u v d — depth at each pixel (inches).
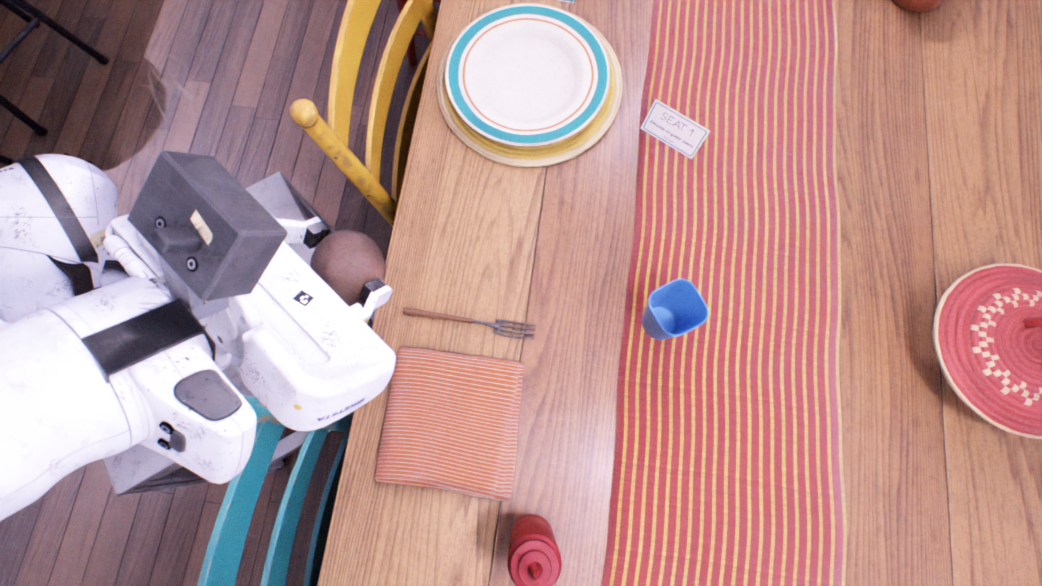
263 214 11.44
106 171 65.88
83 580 54.31
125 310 11.58
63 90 68.82
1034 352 25.80
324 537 34.23
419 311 30.50
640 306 30.83
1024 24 35.63
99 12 71.84
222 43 70.48
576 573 27.40
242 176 65.60
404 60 69.65
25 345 10.49
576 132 32.65
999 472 28.51
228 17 71.52
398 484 28.54
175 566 54.58
